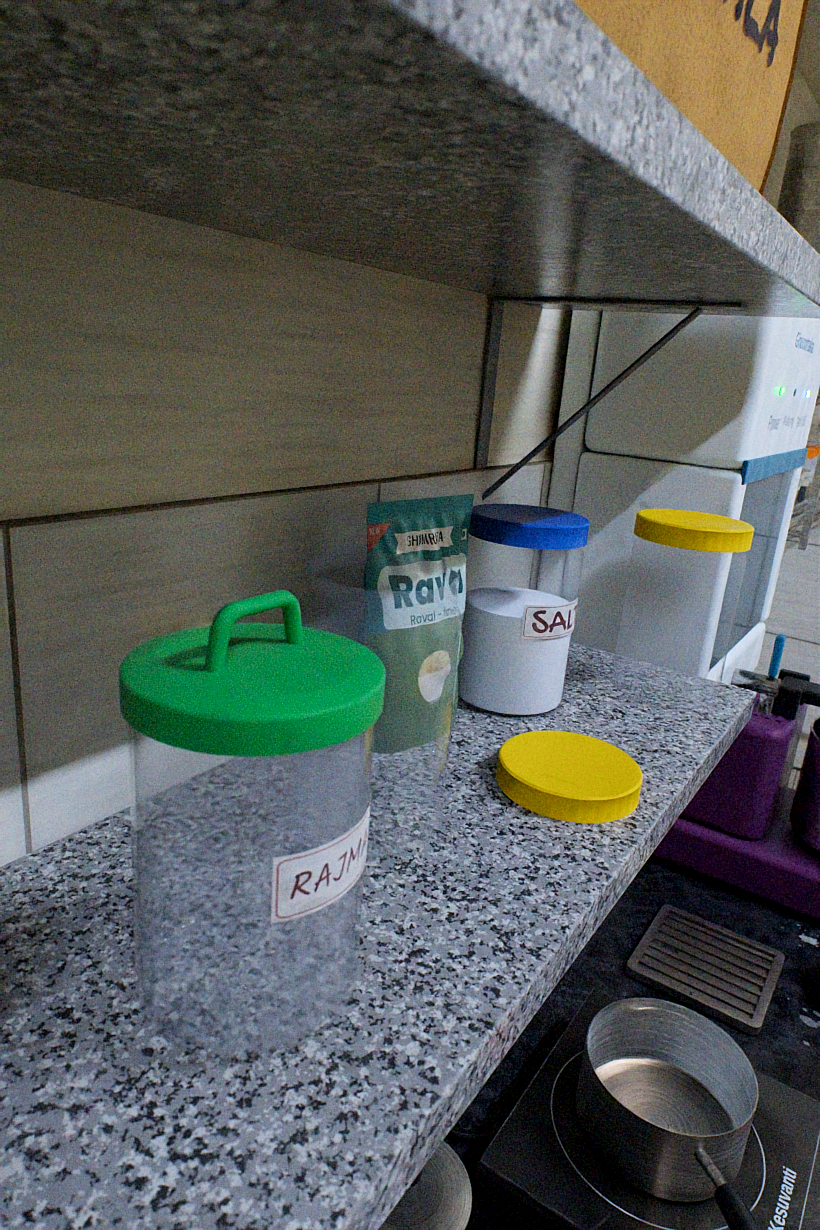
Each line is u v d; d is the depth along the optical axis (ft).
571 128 0.714
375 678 0.999
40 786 1.414
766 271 1.428
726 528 2.169
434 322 2.133
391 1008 1.143
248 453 1.686
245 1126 0.951
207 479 1.610
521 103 0.651
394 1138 0.952
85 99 0.739
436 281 2.048
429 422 2.224
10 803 1.372
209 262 1.493
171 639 1.053
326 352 1.813
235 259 1.541
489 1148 2.431
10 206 1.179
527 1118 2.539
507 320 2.448
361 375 1.934
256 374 1.654
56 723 1.411
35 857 1.409
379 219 1.231
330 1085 1.014
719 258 1.330
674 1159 2.256
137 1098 0.975
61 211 1.243
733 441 2.510
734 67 1.292
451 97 0.651
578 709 2.234
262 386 1.675
